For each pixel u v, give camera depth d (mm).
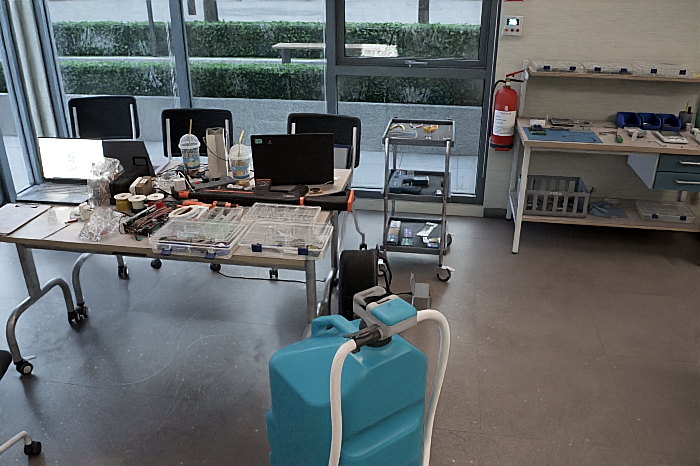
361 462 1731
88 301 3172
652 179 3359
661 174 3326
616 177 3946
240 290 3283
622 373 2604
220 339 2856
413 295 3163
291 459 1893
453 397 2472
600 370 2625
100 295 3230
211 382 2562
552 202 3856
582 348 2778
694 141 3368
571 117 3834
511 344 2813
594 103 3773
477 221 4147
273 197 2469
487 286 3319
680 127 3535
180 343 2825
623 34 3575
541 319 3009
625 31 3566
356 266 2646
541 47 3688
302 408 1712
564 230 4006
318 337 1927
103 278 3405
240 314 3060
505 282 3359
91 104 3957
